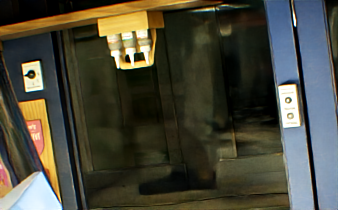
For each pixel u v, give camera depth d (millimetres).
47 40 3232
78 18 2797
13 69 3301
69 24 2915
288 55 2993
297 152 3068
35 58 3264
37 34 3238
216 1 2893
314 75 3005
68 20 2809
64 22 2815
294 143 3063
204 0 2736
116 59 2929
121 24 2855
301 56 3001
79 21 2836
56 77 3258
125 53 2956
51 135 3317
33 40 3248
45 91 3284
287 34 2976
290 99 2973
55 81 3263
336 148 3045
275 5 2963
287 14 2959
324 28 2954
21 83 3305
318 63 2990
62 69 3295
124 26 2854
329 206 3102
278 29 2981
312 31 2969
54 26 2886
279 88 2985
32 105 3295
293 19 2965
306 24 2969
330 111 3019
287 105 2992
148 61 2899
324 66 2987
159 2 2709
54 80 3263
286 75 3012
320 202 3108
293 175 3092
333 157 3056
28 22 2851
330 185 3083
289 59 2996
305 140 3049
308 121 3104
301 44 2991
